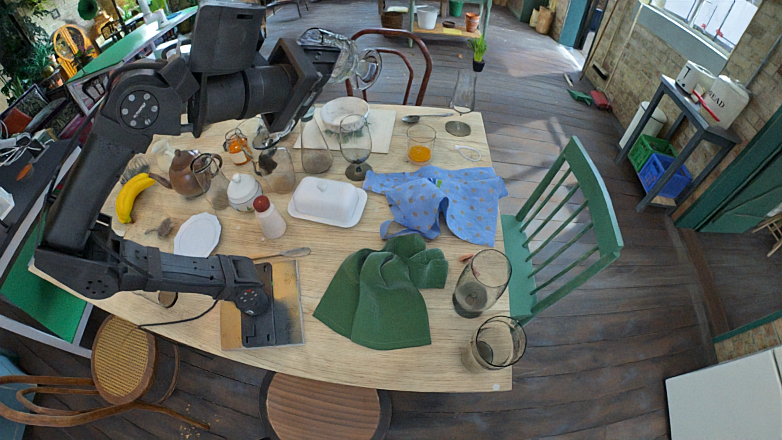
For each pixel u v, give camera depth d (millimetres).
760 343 729
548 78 2725
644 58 1807
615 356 1137
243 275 457
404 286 592
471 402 1086
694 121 1088
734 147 1023
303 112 332
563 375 1120
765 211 1249
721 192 1221
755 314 1104
